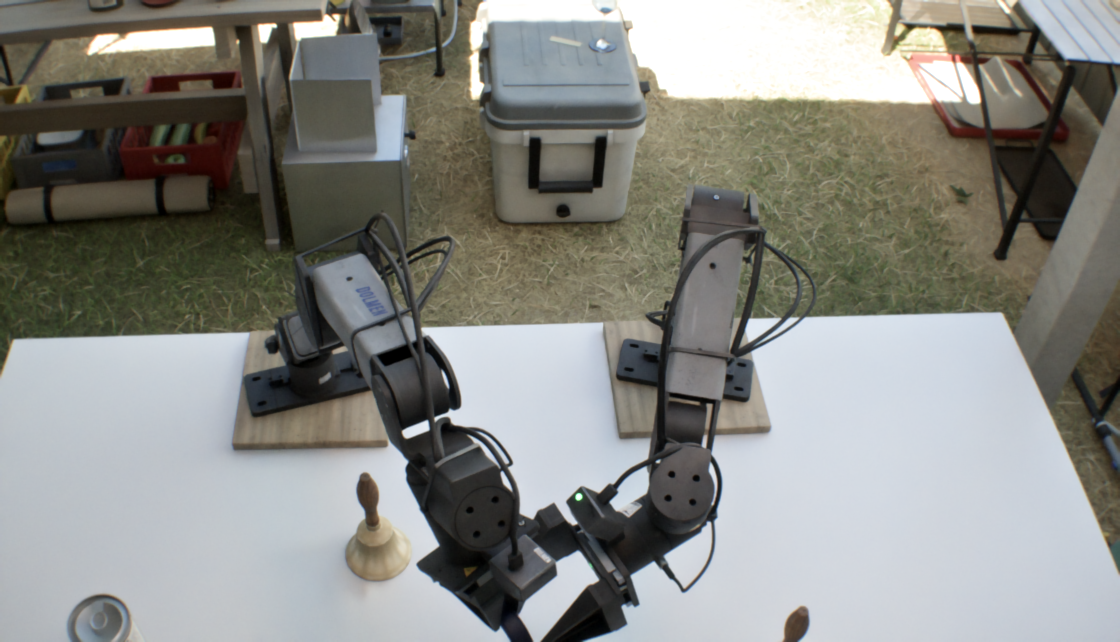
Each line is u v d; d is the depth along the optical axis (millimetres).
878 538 1335
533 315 2713
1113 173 1425
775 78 3568
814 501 1374
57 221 2865
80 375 1471
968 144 3354
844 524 1349
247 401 1435
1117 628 1237
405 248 2861
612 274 2832
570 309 2733
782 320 1098
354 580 1264
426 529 1322
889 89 3560
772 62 3617
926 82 3537
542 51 2823
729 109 3399
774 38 3762
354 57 2708
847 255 2930
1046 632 1236
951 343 1590
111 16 2295
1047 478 1410
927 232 3012
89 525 1293
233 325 2642
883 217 3049
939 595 1275
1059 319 1613
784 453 1429
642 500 1036
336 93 2538
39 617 1192
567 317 2712
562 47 2842
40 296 2654
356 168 2655
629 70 2775
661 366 966
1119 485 2379
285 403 1423
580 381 1506
